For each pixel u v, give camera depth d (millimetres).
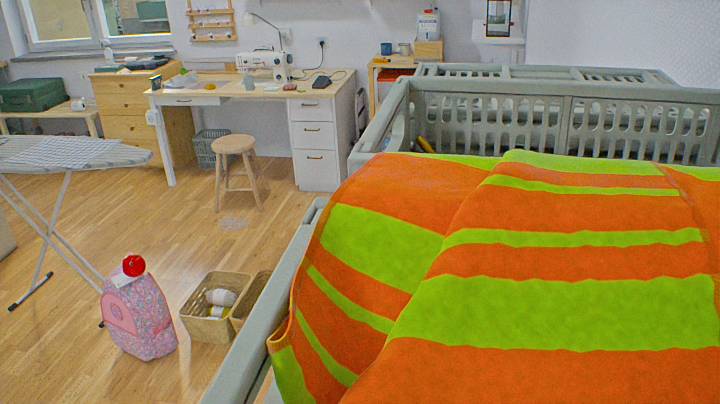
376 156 260
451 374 169
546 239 197
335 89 3301
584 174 224
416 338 176
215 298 2421
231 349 147
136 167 4197
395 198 217
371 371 163
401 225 210
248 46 3867
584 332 182
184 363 2223
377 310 195
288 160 4183
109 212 3514
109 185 3913
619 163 234
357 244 208
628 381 169
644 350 175
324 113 3324
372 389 156
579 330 183
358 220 213
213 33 3871
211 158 4042
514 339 181
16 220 3463
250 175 3351
